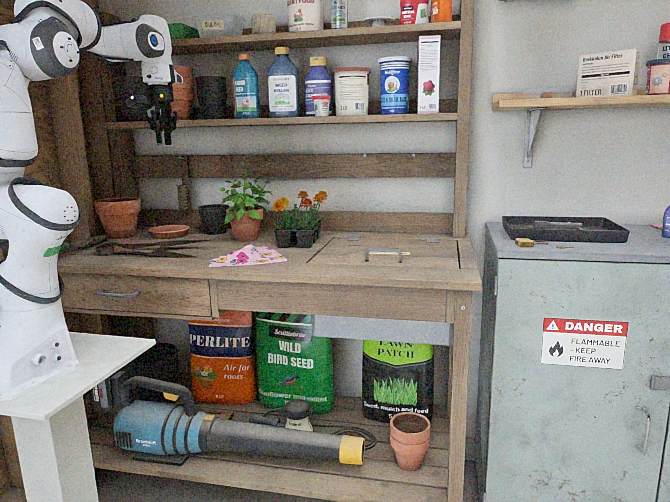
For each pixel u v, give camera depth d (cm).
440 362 181.8
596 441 132.5
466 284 114.3
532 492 139.7
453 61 158.1
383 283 118.5
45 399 93.1
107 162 187.8
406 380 166.3
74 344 117.7
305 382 175.3
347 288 122.9
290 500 169.2
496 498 142.4
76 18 107.0
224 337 181.2
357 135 169.6
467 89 150.1
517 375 133.0
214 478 146.0
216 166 180.0
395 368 166.3
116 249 147.4
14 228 94.5
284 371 178.0
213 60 174.3
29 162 98.2
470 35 146.6
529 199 162.6
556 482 137.5
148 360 190.9
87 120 185.6
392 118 145.8
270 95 157.8
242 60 157.6
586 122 154.0
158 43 135.7
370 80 164.7
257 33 155.8
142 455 154.9
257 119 154.4
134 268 132.1
